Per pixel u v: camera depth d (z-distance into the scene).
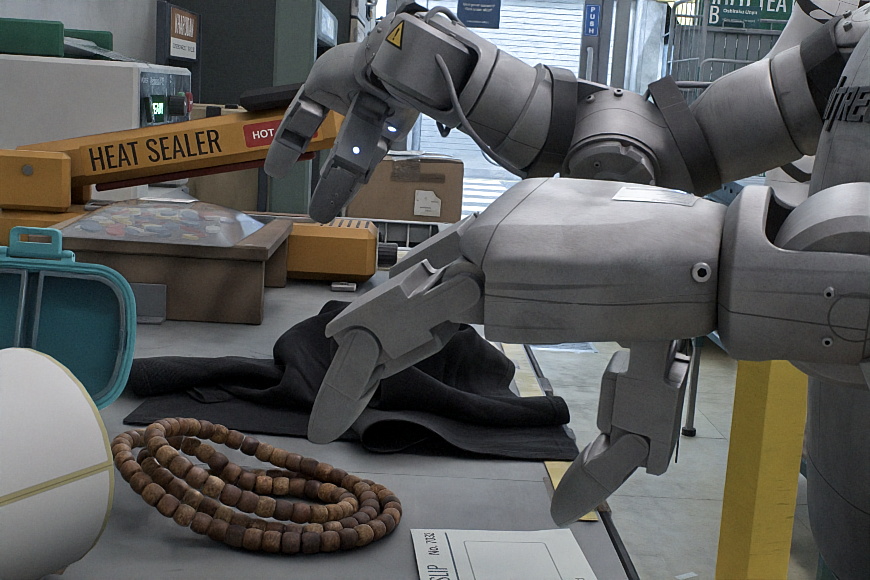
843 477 0.523
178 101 1.556
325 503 0.545
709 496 3.170
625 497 3.119
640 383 0.389
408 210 1.945
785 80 0.676
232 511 0.494
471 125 0.725
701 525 2.944
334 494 0.535
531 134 0.718
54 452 0.402
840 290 0.337
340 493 0.534
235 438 0.552
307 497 0.552
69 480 0.406
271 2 2.979
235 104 2.874
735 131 0.692
